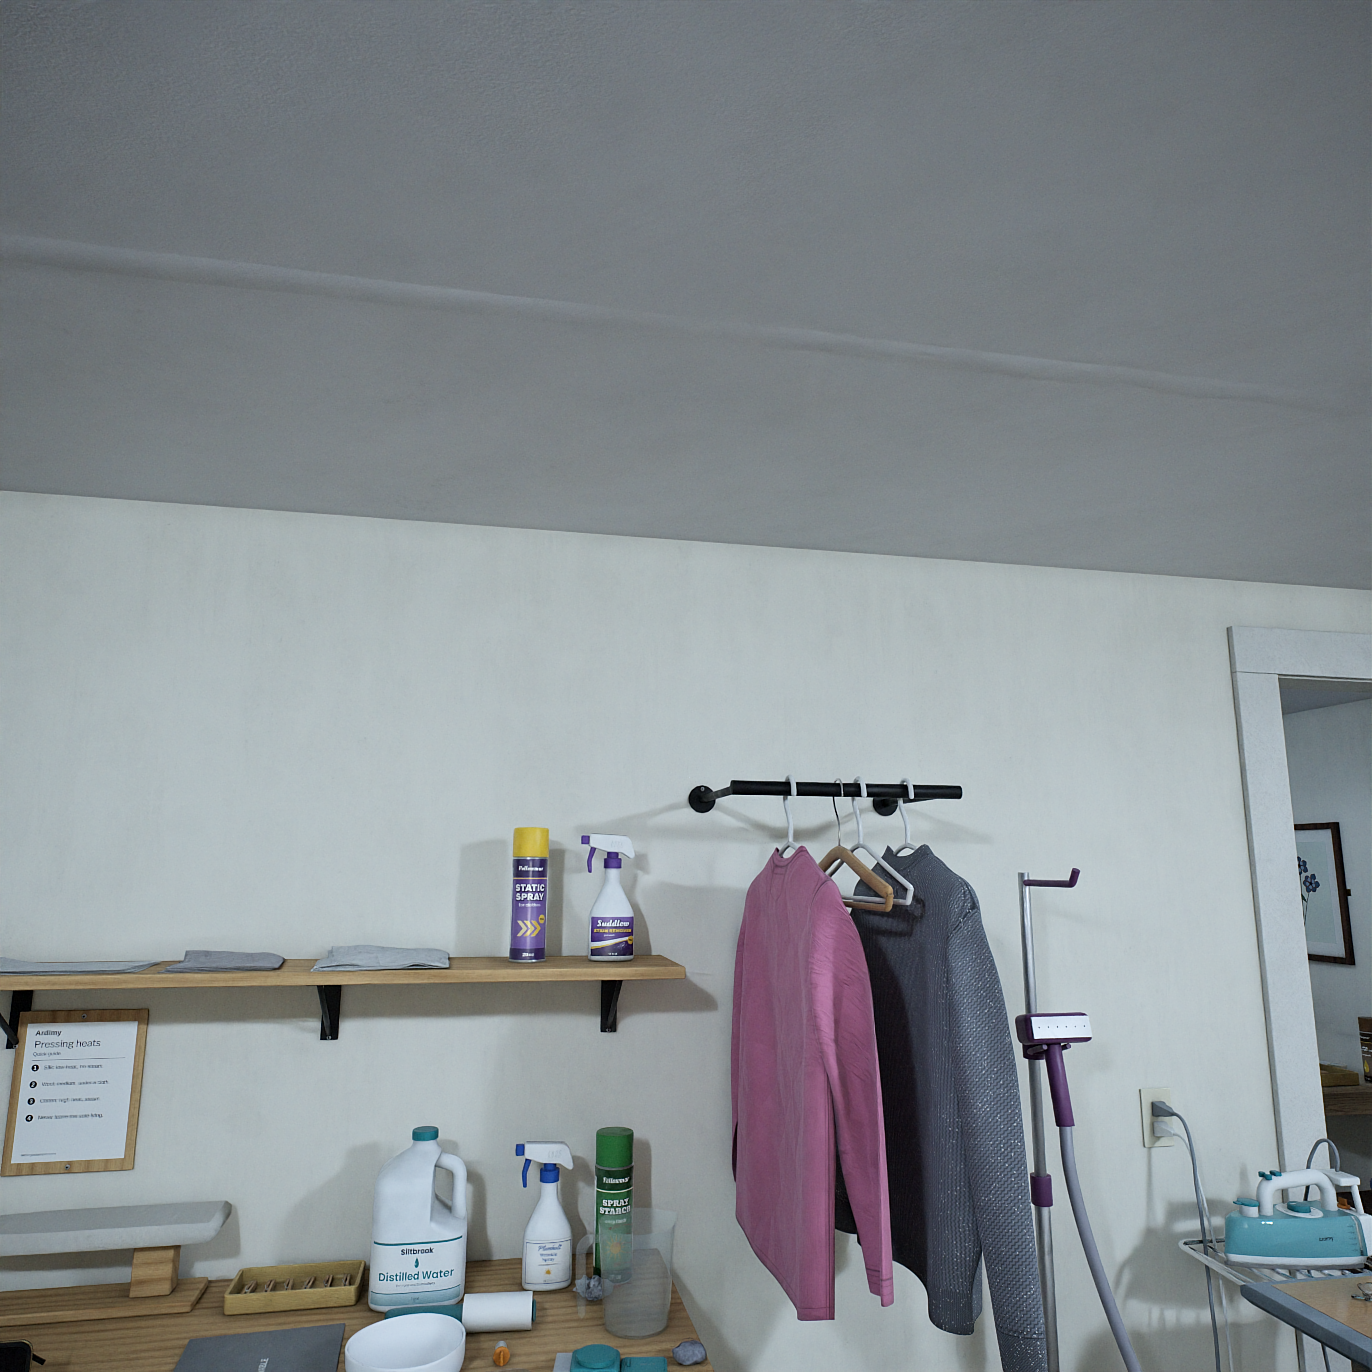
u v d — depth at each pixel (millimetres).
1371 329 1224
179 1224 1519
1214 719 2211
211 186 978
